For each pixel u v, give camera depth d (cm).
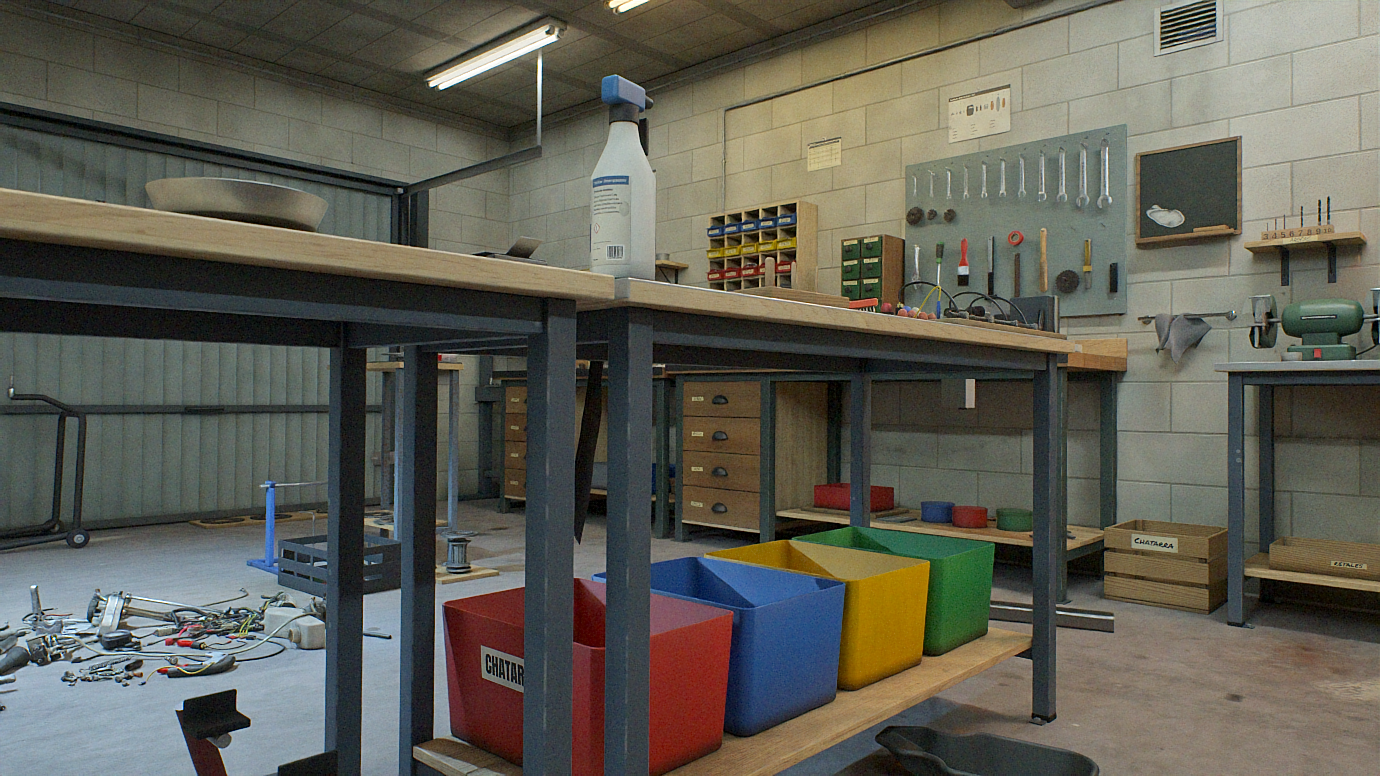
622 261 104.6
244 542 432.0
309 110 545.8
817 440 444.4
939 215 414.5
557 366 97.5
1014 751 168.5
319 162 550.3
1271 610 308.3
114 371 474.4
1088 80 372.3
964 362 170.8
